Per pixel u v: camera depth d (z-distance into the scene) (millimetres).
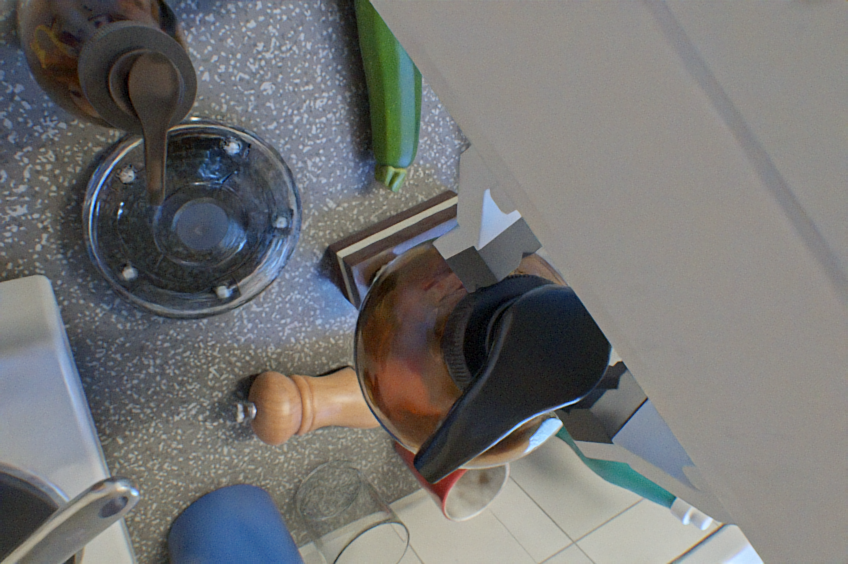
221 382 477
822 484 76
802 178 58
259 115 402
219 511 500
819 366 66
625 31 61
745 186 61
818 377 67
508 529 644
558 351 114
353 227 481
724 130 59
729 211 64
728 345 74
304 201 447
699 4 56
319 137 432
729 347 74
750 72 56
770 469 81
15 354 312
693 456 94
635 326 85
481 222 116
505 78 77
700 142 62
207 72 373
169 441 475
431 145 486
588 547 625
